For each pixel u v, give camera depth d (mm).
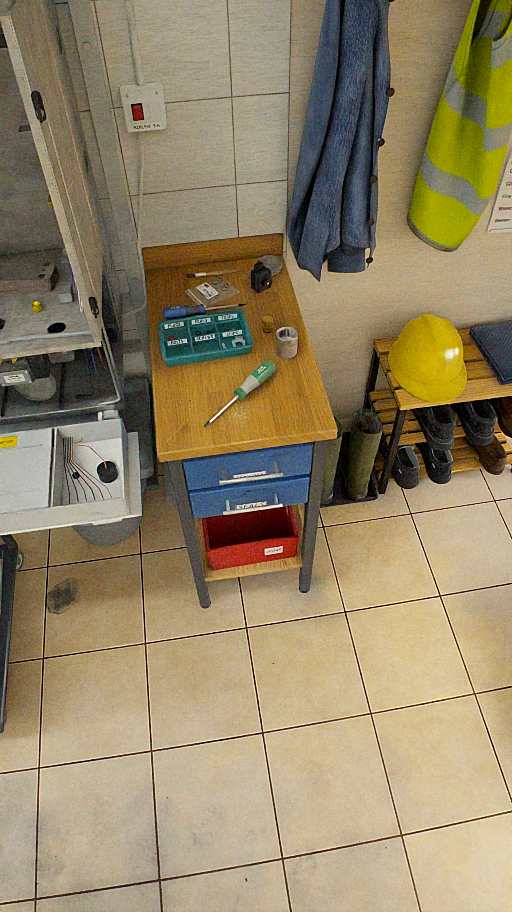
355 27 1065
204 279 1510
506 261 1720
